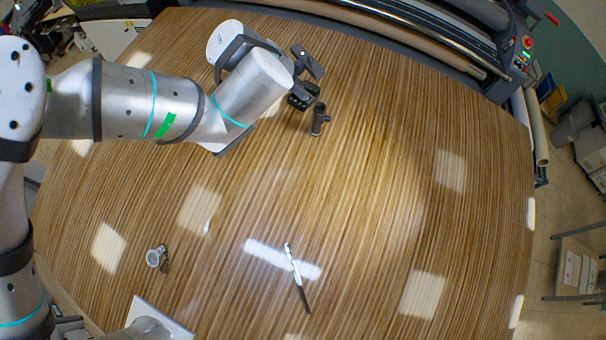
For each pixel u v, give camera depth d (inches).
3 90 2.50
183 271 19.87
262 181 23.34
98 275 18.77
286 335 17.94
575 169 58.23
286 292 19.52
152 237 20.93
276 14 41.32
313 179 23.46
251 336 17.81
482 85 34.11
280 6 38.83
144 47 31.61
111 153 24.35
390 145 24.94
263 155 24.35
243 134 17.86
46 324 3.65
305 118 26.00
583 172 57.66
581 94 48.28
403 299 19.00
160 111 10.72
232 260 20.50
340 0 31.14
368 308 18.84
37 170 33.09
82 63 6.95
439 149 24.89
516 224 21.18
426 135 25.54
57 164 23.68
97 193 22.38
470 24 31.50
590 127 46.81
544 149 33.11
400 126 25.87
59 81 6.27
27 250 3.81
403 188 23.16
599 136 39.96
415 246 20.93
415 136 25.44
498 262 19.60
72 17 56.40
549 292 40.03
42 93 3.90
